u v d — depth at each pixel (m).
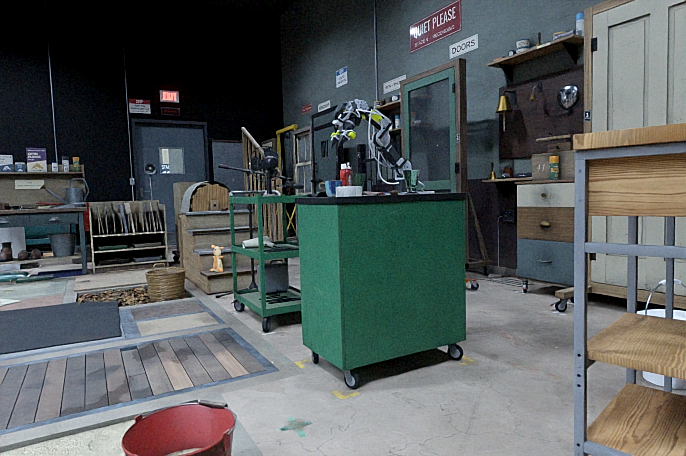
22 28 7.186
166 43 8.230
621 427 1.153
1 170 5.329
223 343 2.716
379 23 6.223
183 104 8.420
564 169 3.524
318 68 7.881
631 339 1.156
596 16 3.121
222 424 1.340
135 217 5.702
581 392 1.082
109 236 6.016
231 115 8.864
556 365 2.224
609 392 1.916
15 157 7.216
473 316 3.130
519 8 4.255
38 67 7.310
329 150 6.632
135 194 8.091
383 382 2.088
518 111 4.309
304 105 8.465
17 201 5.511
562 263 3.448
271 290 3.413
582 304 1.066
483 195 4.774
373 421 1.734
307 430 1.683
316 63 7.936
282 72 9.279
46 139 7.406
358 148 5.927
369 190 6.689
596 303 3.376
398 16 5.850
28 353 2.644
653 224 2.890
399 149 5.170
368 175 6.699
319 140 6.899
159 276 3.909
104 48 7.753
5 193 5.450
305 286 2.255
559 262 3.470
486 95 4.664
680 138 0.902
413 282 2.134
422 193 2.351
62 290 4.508
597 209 1.051
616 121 3.054
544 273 3.591
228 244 4.714
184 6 8.352
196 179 8.681
